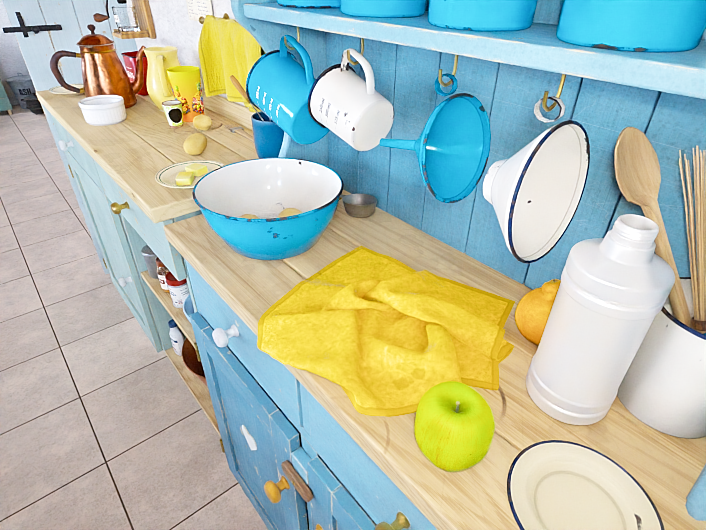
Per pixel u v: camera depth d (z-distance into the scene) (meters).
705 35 0.382
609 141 0.472
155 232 0.876
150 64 1.183
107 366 1.591
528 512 0.354
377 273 0.642
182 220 0.770
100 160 0.961
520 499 0.363
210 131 1.112
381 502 0.491
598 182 0.495
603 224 0.508
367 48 0.694
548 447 0.402
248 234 0.604
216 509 1.181
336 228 0.754
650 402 0.424
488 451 0.412
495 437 0.424
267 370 0.641
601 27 0.324
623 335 0.364
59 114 1.217
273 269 0.651
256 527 1.144
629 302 0.344
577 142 0.422
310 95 0.570
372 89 0.539
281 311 0.568
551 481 0.387
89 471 1.265
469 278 0.639
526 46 0.355
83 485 1.230
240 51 0.928
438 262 0.672
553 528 0.355
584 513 0.365
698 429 0.414
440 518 0.366
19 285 1.977
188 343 1.401
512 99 0.539
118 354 1.640
